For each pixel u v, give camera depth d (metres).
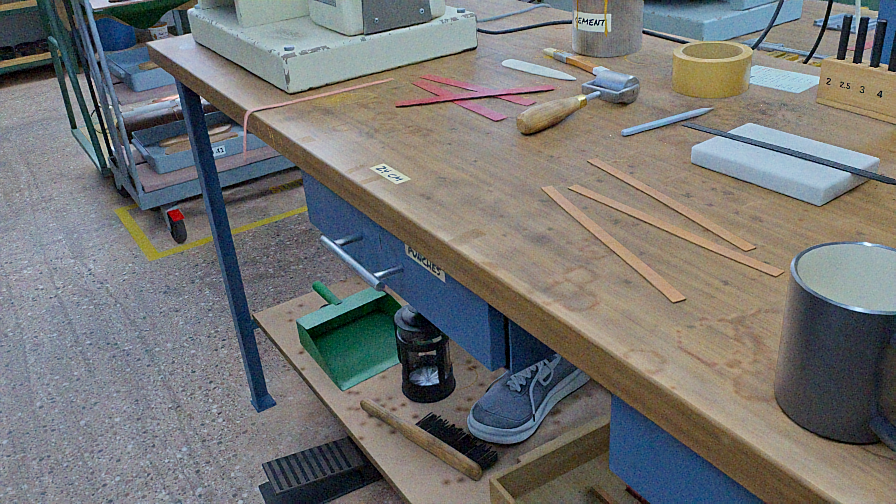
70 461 1.797
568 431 1.424
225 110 1.206
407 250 0.836
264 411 1.903
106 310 2.361
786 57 1.334
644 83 1.095
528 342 0.768
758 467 0.478
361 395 1.553
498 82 1.145
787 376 0.487
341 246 0.921
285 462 1.650
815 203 0.742
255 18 1.299
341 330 1.754
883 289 0.495
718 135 0.857
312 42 1.181
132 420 1.908
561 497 1.283
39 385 2.057
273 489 1.582
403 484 1.339
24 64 4.596
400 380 1.586
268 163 2.778
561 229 0.738
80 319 2.326
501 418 1.373
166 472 1.745
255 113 1.098
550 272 0.672
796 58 1.342
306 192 1.049
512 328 0.747
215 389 1.991
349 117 1.056
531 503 1.276
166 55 1.420
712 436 0.504
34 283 2.536
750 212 0.741
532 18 1.473
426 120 1.025
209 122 2.997
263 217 2.846
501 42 1.338
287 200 2.960
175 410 1.930
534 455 1.280
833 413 0.466
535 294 0.643
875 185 0.773
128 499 1.682
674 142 0.903
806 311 0.456
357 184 0.864
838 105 0.957
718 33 1.517
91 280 2.527
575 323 0.604
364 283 1.926
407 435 1.425
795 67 1.111
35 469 1.782
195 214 2.908
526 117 0.939
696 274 0.653
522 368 0.777
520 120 0.944
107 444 1.839
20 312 2.385
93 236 2.806
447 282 0.781
